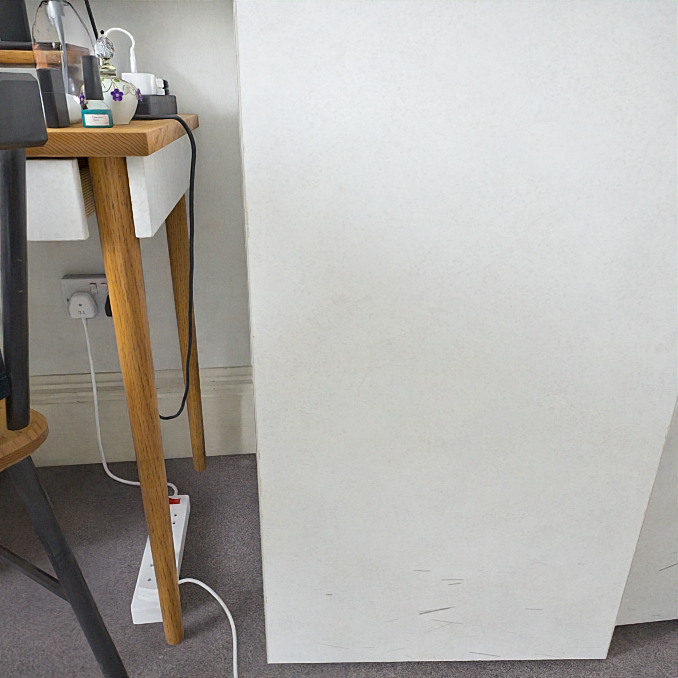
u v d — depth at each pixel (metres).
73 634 0.901
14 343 0.572
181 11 1.011
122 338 0.677
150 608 0.912
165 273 1.189
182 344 1.165
